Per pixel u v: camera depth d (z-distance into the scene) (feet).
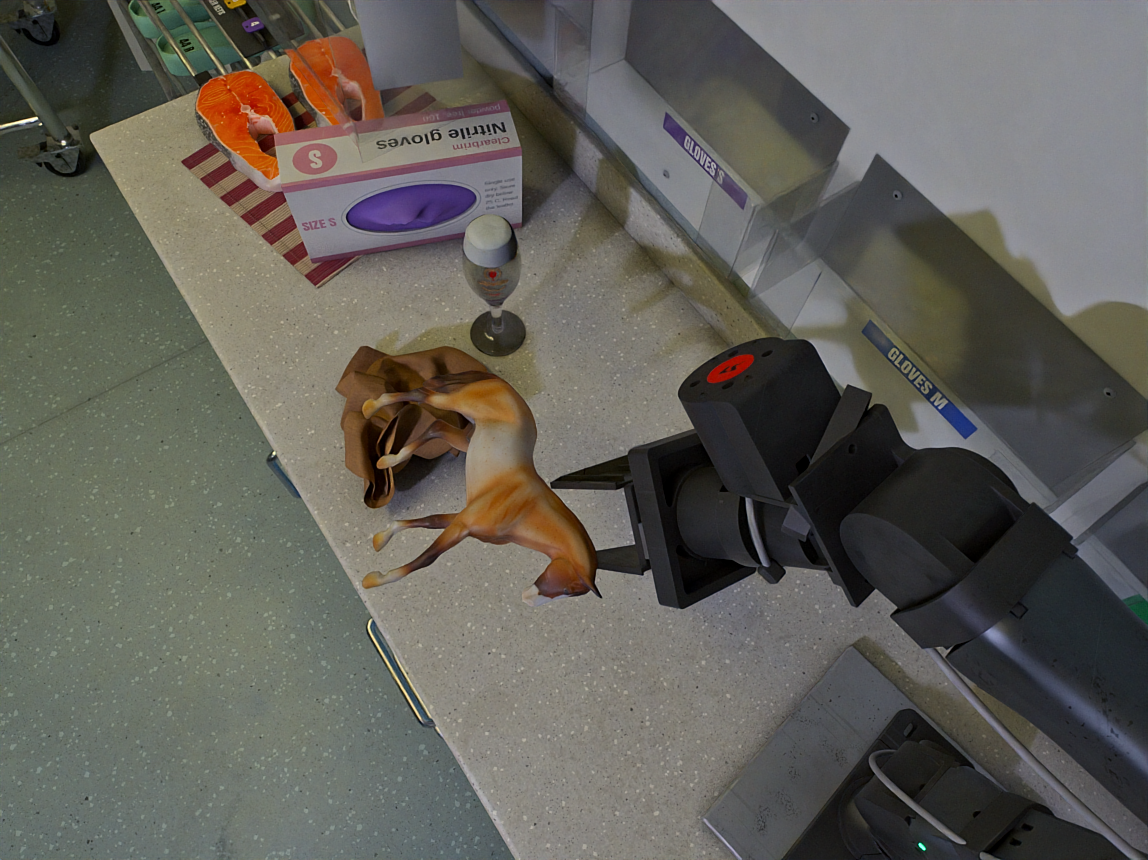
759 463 1.248
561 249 2.999
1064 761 2.298
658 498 1.547
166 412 5.853
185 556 5.405
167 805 4.761
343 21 4.857
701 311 2.875
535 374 2.765
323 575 5.391
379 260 2.941
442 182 2.706
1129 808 1.032
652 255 2.968
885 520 1.109
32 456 5.662
